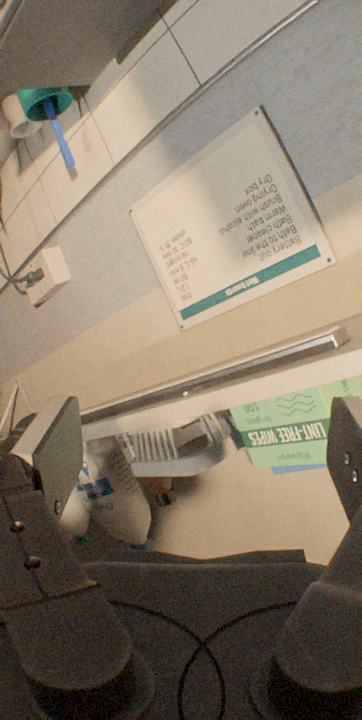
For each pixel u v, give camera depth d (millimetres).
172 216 672
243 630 58
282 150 523
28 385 1206
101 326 892
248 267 614
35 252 953
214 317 694
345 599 52
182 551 972
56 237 901
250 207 580
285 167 528
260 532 782
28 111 676
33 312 1060
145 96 624
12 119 712
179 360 776
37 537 67
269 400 433
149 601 63
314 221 528
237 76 529
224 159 580
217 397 440
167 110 608
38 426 116
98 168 742
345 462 119
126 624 59
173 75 579
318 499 671
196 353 744
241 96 536
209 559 74
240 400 421
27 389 1219
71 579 59
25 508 74
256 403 447
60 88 636
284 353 407
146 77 610
